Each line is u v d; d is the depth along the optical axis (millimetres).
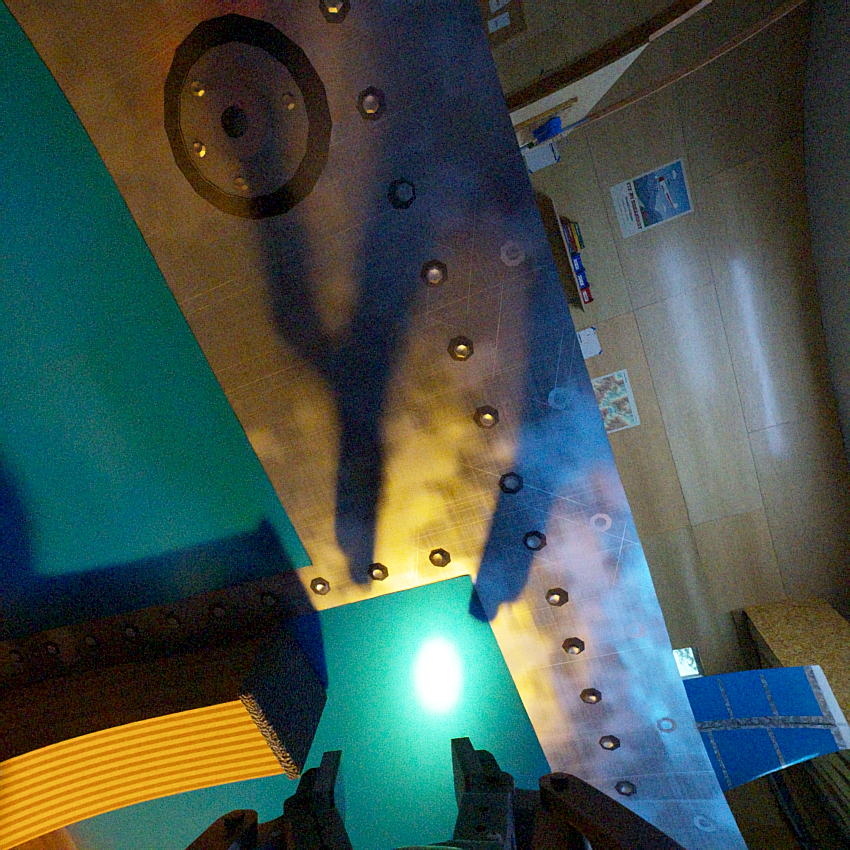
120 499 229
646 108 4586
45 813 239
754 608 6047
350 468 206
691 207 4789
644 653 216
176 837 315
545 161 4833
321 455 206
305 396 198
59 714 243
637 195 4819
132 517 232
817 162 4448
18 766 231
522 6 4463
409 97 159
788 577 5901
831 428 5285
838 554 5727
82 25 167
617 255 5018
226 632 246
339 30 156
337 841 127
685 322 5137
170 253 187
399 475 204
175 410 209
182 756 218
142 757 221
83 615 262
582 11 4436
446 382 188
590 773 243
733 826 238
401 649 234
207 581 238
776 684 3894
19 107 178
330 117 164
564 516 200
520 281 173
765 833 7044
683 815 242
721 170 4664
